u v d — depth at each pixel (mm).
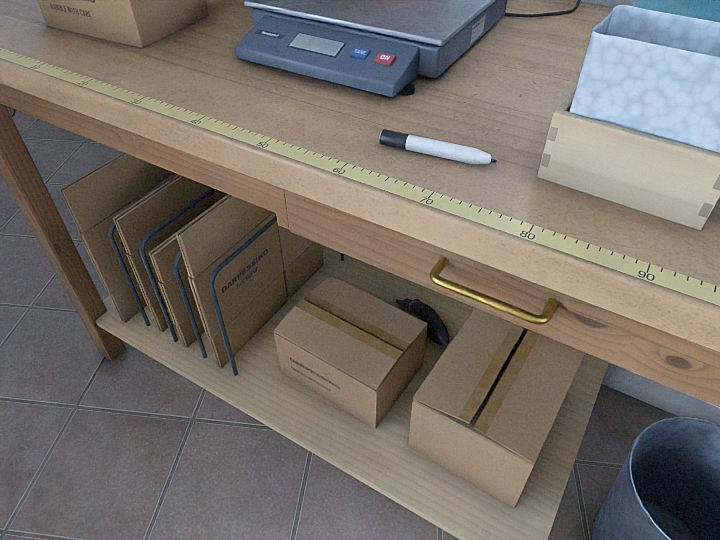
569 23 834
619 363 546
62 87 703
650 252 454
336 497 1193
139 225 1141
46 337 1527
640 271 437
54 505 1185
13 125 1017
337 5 730
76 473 1237
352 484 1214
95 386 1407
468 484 1048
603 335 535
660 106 444
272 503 1184
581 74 466
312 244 1403
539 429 933
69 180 2088
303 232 692
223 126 612
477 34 756
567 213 493
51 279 1698
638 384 1334
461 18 691
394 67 651
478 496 1031
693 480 1077
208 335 1170
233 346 1256
